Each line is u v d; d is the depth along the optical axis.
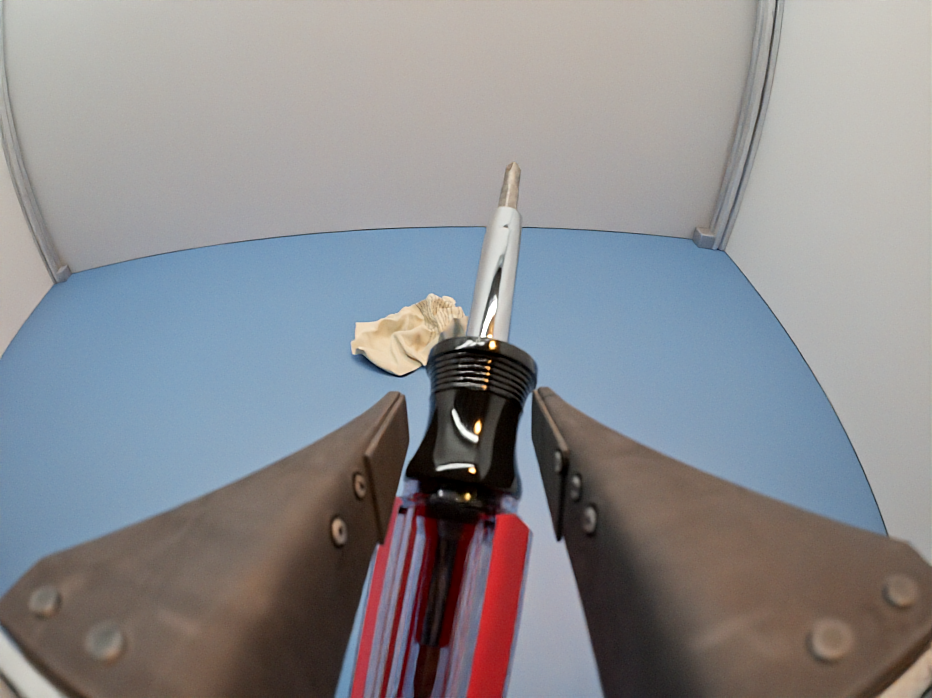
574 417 0.076
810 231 0.395
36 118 0.326
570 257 0.564
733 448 0.342
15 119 0.299
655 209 0.595
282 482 0.051
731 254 0.594
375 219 0.603
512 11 0.385
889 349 0.274
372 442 0.069
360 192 0.568
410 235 0.599
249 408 0.370
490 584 0.072
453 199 0.586
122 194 0.500
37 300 0.516
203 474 0.314
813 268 0.400
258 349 0.428
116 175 0.472
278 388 0.390
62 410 0.344
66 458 0.298
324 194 0.565
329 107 0.469
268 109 0.457
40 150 0.376
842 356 0.355
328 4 0.360
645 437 0.355
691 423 0.365
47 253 0.515
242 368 0.407
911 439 0.232
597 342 0.443
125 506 0.277
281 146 0.501
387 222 0.608
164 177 0.499
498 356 0.096
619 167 0.547
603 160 0.540
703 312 0.488
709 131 0.489
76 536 0.240
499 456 0.088
